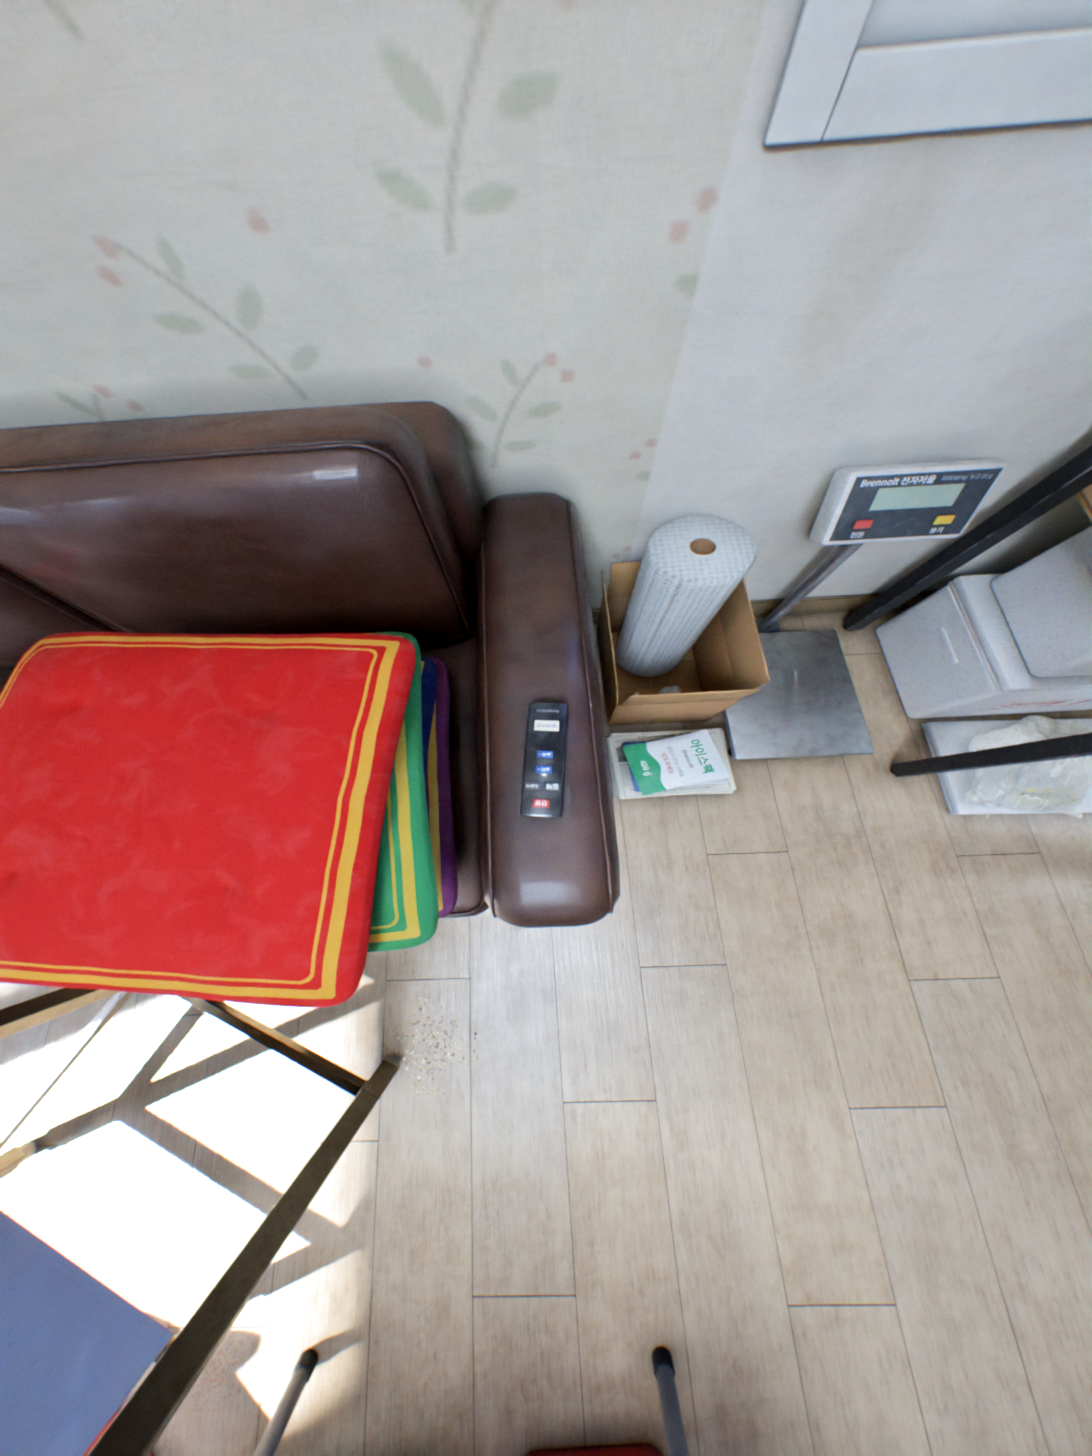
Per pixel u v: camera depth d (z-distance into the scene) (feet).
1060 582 2.597
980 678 2.976
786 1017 2.995
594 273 1.443
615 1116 2.858
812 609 3.924
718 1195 2.709
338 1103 2.944
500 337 1.623
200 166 1.175
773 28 1.002
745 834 3.394
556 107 1.102
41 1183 2.871
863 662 3.817
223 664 1.480
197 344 1.605
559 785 1.626
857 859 3.302
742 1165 2.751
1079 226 1.374
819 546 3.015
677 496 2.480
